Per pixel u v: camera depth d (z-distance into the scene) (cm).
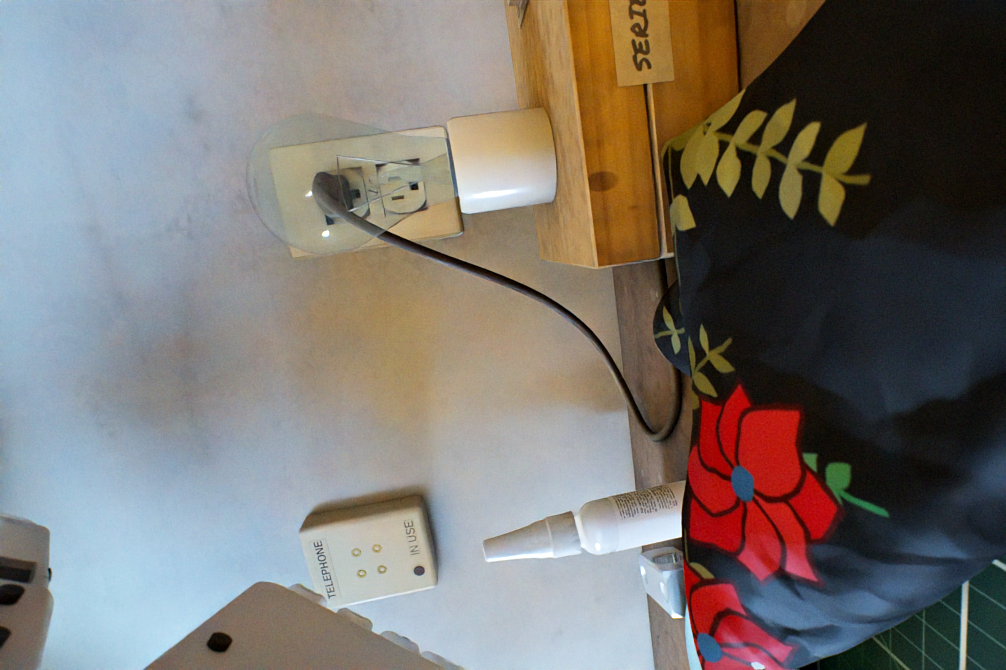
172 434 34.8
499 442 38.0
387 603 39.4
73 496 34.8
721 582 14.5
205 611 37.7
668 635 36.9
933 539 9.3
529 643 41.8
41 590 9.9
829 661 17.3
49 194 31.0
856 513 10.5
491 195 21.0
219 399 34.7
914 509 9.3
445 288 35.2
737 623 14.3
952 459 8.5
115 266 32.3
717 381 14.9
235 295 33.6
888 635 14.3
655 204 17.4
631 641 43.1
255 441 35.6
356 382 35.7
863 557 10.7
